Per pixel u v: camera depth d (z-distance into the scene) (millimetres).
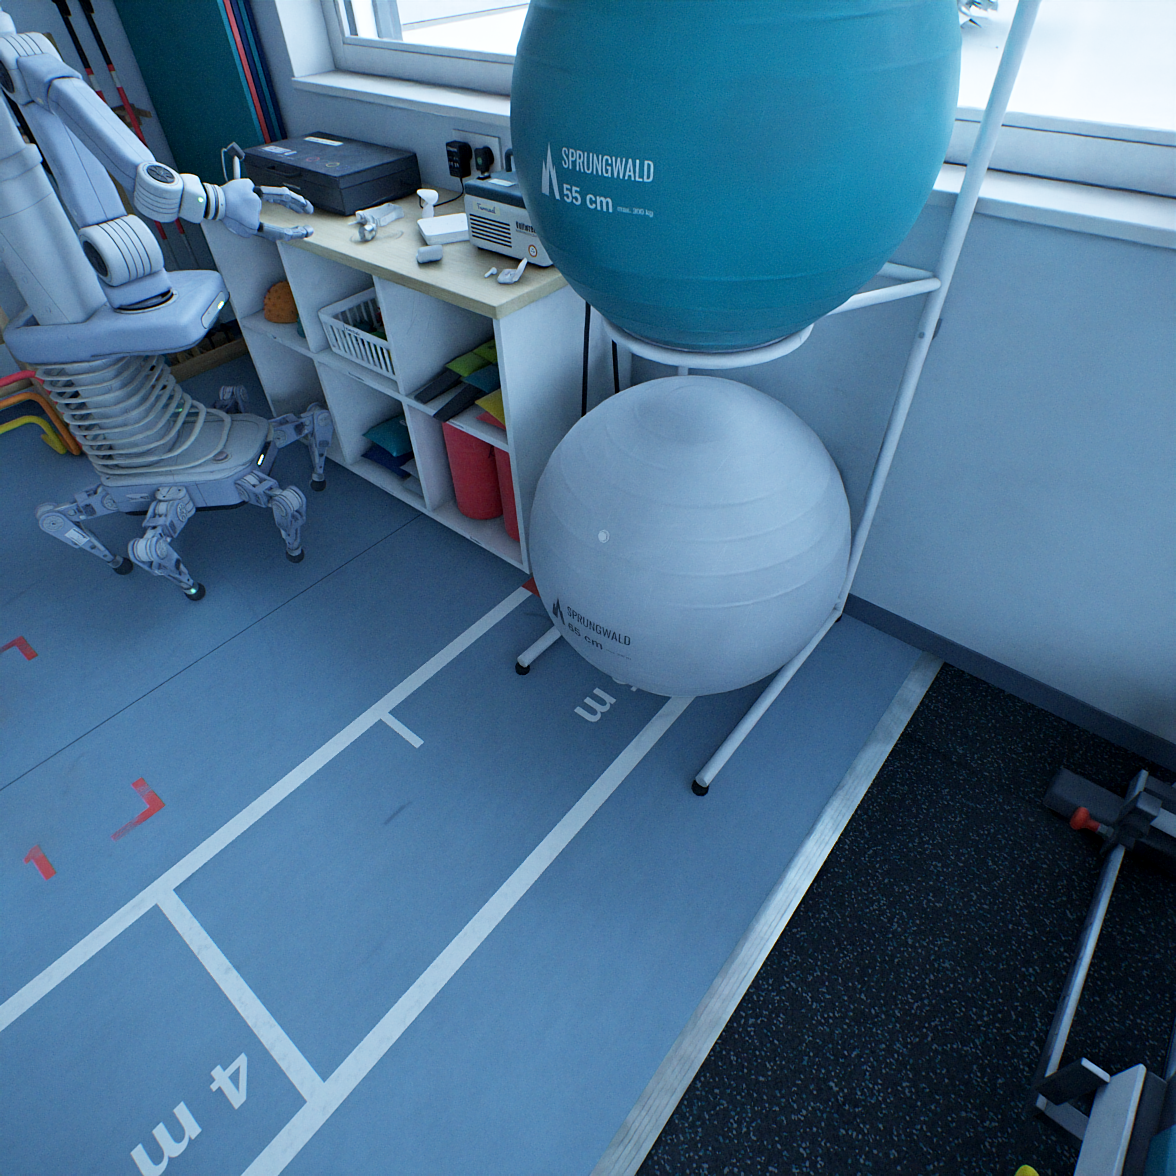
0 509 2114
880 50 681
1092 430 1165
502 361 1376
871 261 846
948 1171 979
